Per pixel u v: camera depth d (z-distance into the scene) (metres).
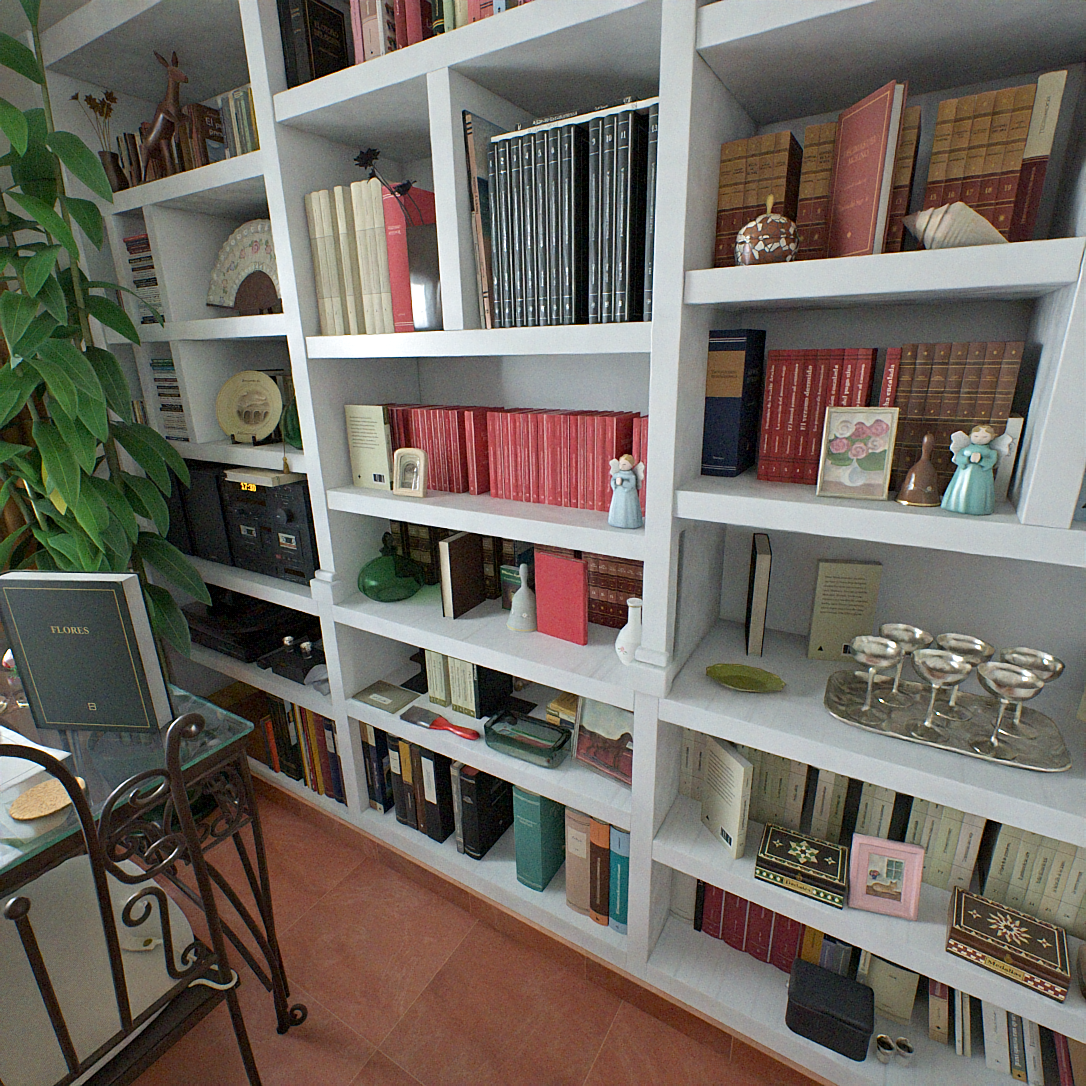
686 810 1.257
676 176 0.853
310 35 1.174
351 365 1.461
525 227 1.033
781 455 1.015
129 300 1.661
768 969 1.264
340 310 1.311
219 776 1.054
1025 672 0.903
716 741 1.142
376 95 1.099
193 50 1.498
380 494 1.393
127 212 1.577
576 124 0.947
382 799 1.697
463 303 1.108
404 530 1.645
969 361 0.849
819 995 1.116
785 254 0.849
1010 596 1.089
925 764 0.895
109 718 1.052
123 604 0.977
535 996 1.349
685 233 0.870
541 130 0.970
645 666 1.078
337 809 1.777
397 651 1.748
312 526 1.552
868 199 0.783
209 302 1.630
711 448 1.074
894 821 1.216
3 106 1.201
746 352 1.012
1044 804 0.813
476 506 1.266
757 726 0.996
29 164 1.343
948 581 1.133
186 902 1.600
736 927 1.290
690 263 0.904
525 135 0.986
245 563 1.740
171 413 1.730
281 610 2.059
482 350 1.109
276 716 1.851
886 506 0.861
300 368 1.368
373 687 1.652
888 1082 1.067
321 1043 1.265
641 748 1.133
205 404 1.684
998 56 0.841
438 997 1.351
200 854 0.837
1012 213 0.789
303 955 1.452
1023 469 0.808
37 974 0.694
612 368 1.362
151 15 1.341
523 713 1.522
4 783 0.937
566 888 1.403
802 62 0.847
